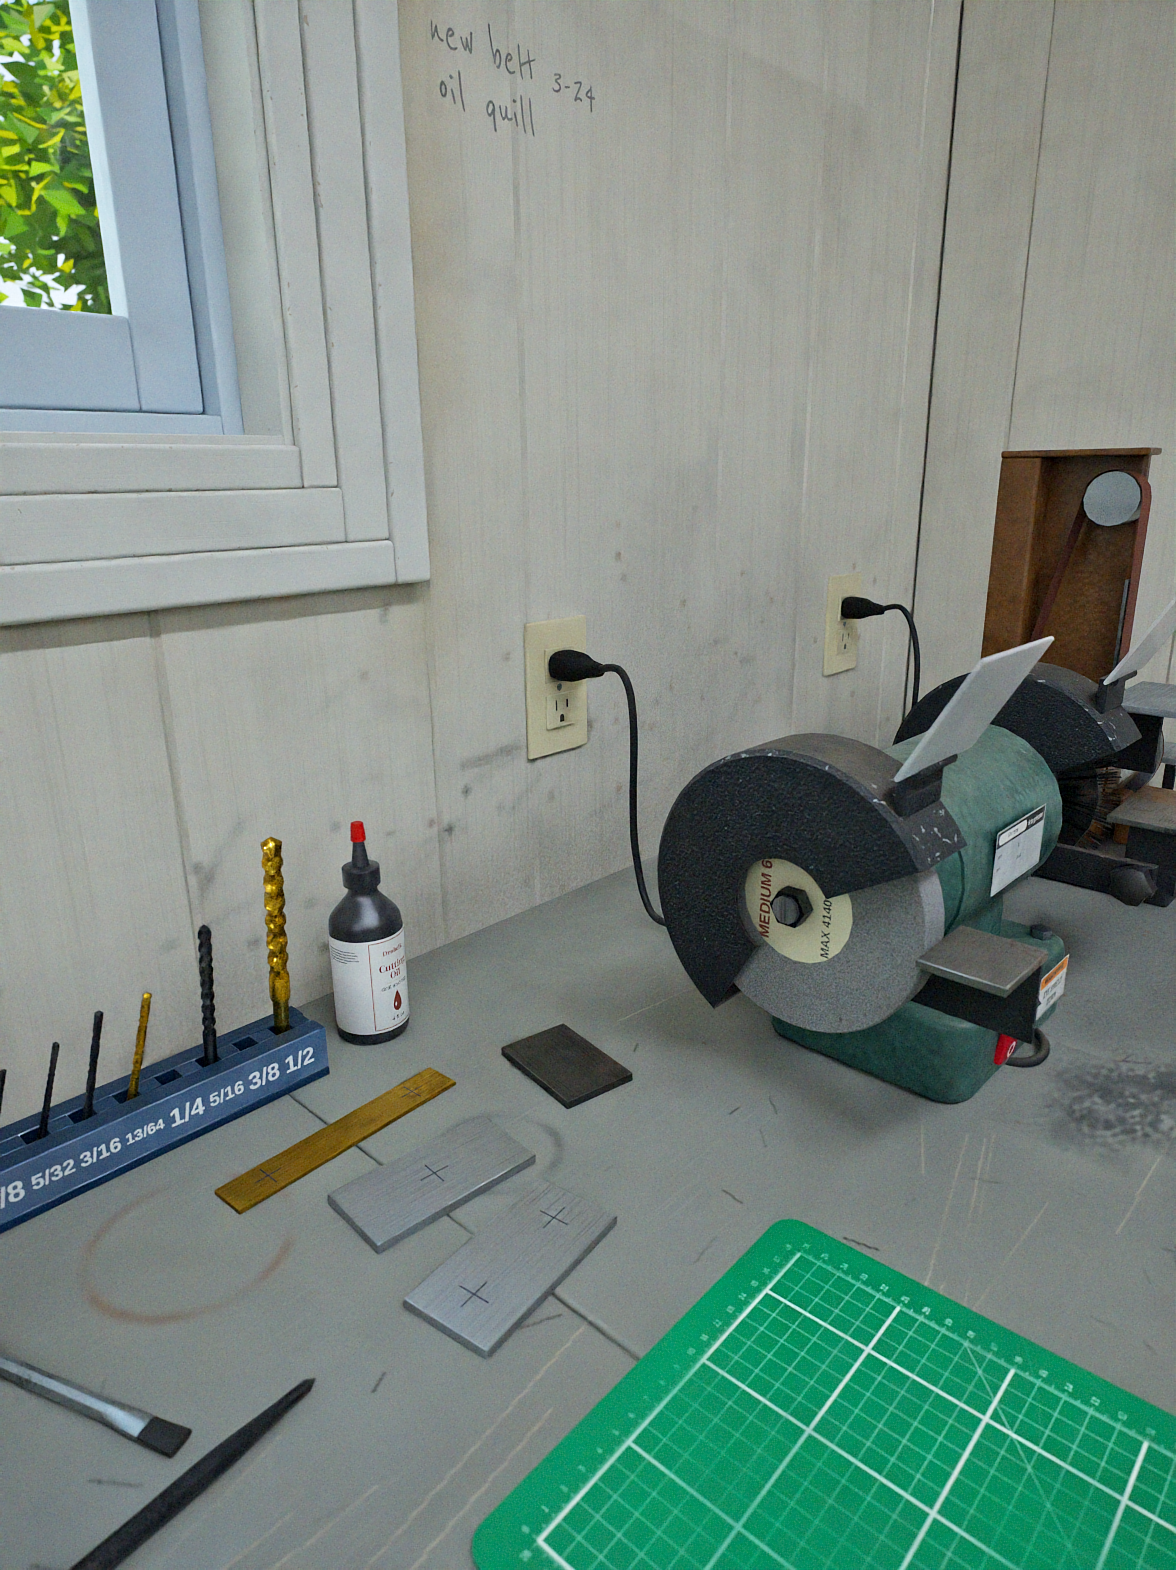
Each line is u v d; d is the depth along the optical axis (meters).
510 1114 0.594
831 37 0.949
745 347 0.946
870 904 0.517
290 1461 0.386
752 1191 0.527
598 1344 0.436
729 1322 0.443
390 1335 0.442
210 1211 0.519
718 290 0.903
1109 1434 0.389
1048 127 1.071
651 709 0.951
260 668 0.651
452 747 0.782
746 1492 0.369
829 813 0.504
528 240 0.739
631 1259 0.483
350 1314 0.454
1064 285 1.093
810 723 1.168
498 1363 0.428
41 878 0.578
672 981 0.746
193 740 0.628
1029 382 1.139
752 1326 0.440
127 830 0.609
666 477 0.901
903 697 1.337
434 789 0.777
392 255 0.642
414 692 0.745
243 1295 0.465
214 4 0.582
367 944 0.644
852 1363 0.421
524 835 0.859
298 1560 0.351
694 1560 0.346
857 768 0.503
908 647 1.320
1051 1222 0.502
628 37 0.770
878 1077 0.625
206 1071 0.582
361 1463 0.385
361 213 0.626
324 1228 0.506
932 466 1.237
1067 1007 0.702
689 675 0.983
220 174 0.616
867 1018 0.534
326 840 0.714
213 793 0.644
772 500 1.026
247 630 0.639
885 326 1.117
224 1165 0.554
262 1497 0.373
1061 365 1.113
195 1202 0.526
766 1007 0.581
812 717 1.169
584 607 0.858
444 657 0.759
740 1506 0.364
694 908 0.582
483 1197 0.526
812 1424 0.395
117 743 0.594
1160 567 1.090
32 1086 0.597
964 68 1.114
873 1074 0.624
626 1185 0.533
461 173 0.687
